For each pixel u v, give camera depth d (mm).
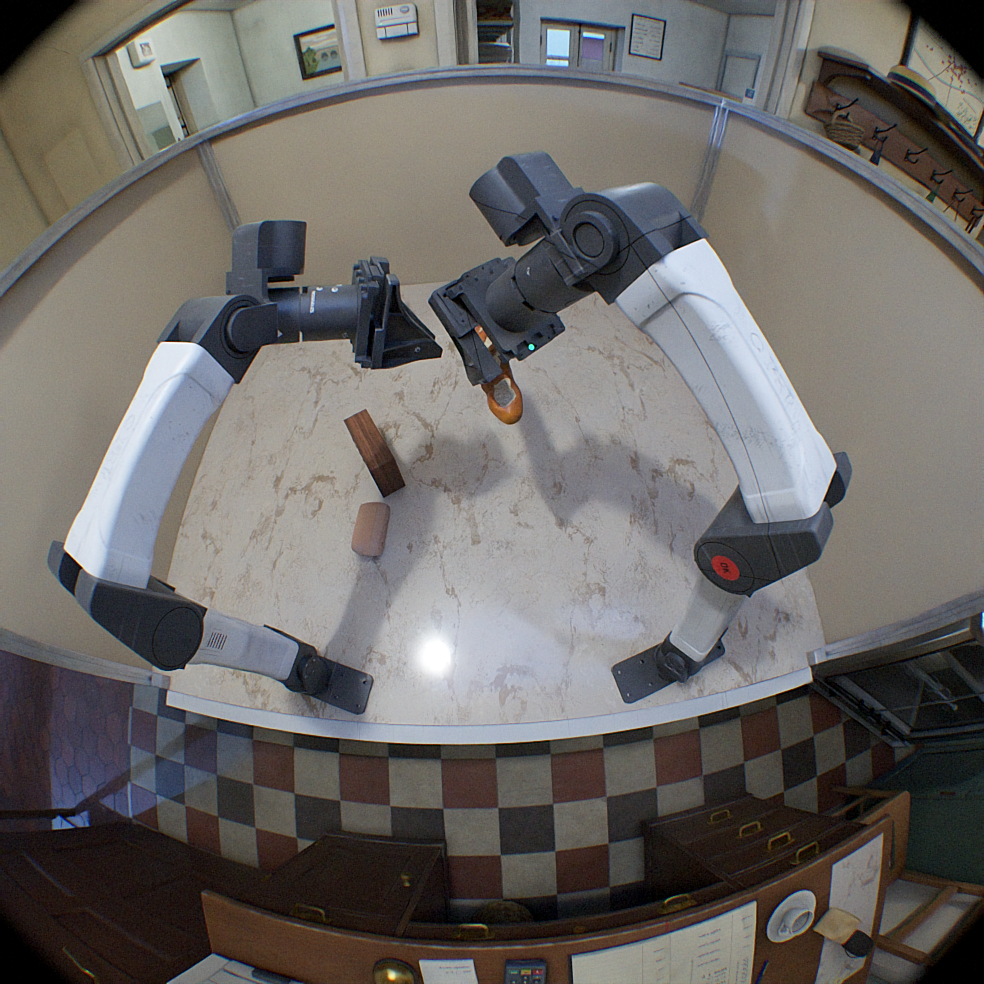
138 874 581
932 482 325
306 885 640
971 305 204
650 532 678
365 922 509
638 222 170
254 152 625
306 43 1419
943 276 235
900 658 761
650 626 598
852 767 1018
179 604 239
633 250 183
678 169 727
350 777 1190
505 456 762
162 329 615
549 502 712
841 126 541
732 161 612
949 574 289
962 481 270
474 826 1105
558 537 680
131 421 204
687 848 768
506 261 340
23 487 311
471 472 747
